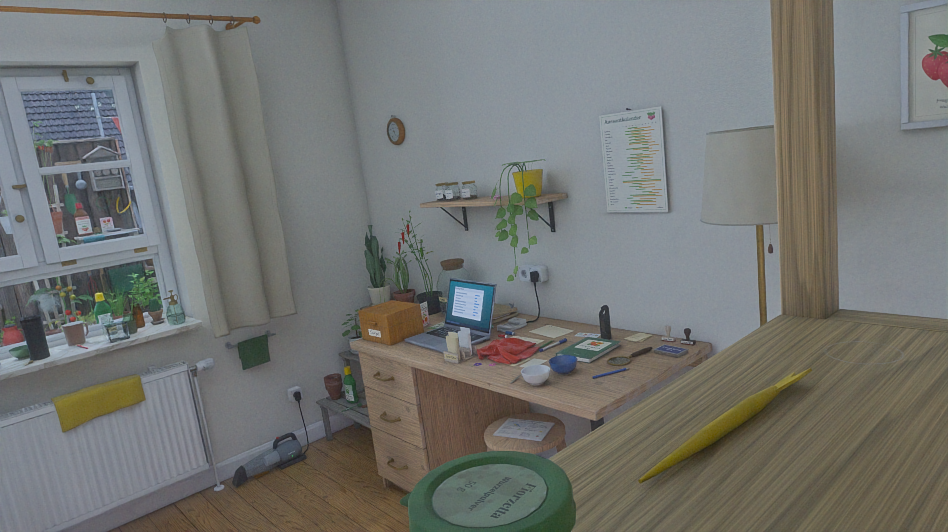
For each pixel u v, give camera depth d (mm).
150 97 2976
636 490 285
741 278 2142
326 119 3594
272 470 3338
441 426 2701
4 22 2594
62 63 2785
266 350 3353
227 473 3304
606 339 2400
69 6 2742
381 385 2792
